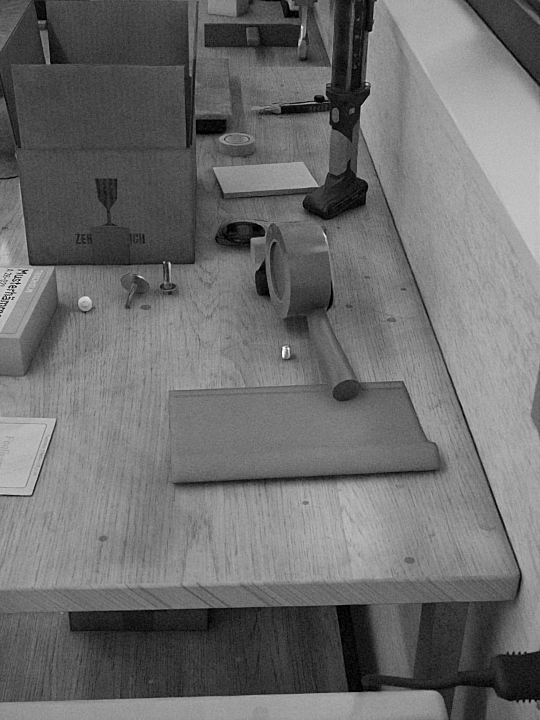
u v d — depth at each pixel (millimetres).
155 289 1341
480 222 1046
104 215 1357
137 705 755
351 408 1121
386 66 1593
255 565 916
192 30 2555
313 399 1134
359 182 1547
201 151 1755
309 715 750
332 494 1000
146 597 900
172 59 1554
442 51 1318
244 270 1390
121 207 1353
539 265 821
